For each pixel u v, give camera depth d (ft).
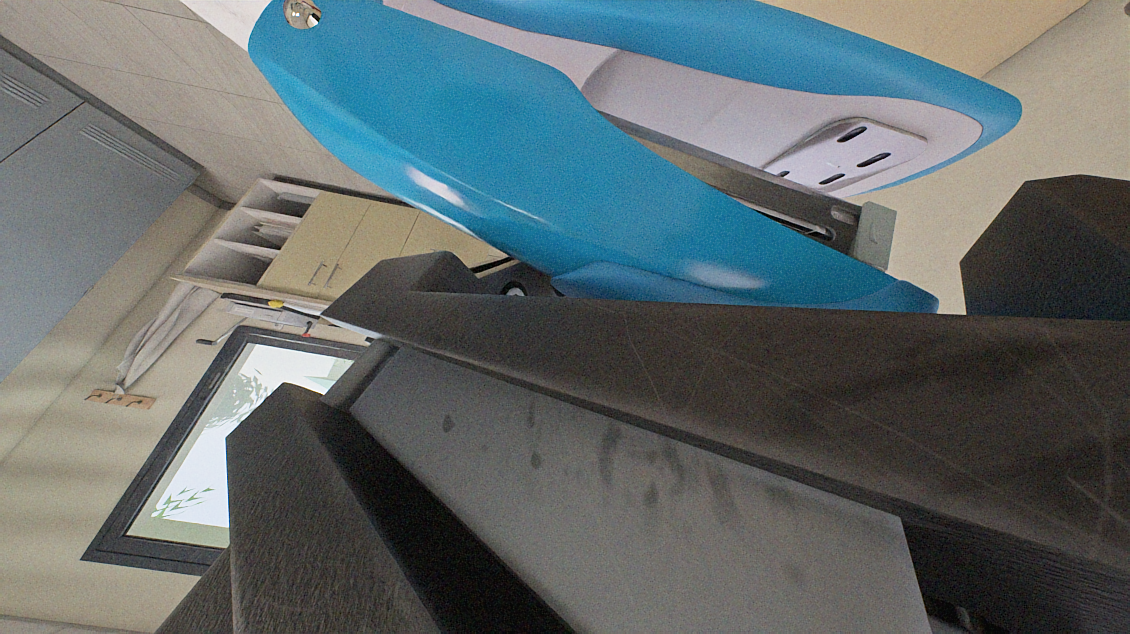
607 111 0.203
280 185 5.730
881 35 0.823
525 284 0.179
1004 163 0.836
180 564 4.716
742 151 0.210
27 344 4.334
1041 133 0.778
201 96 4.226
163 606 4.541
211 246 5.094
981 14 0.753
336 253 5.226
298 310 5.531
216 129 4.869
